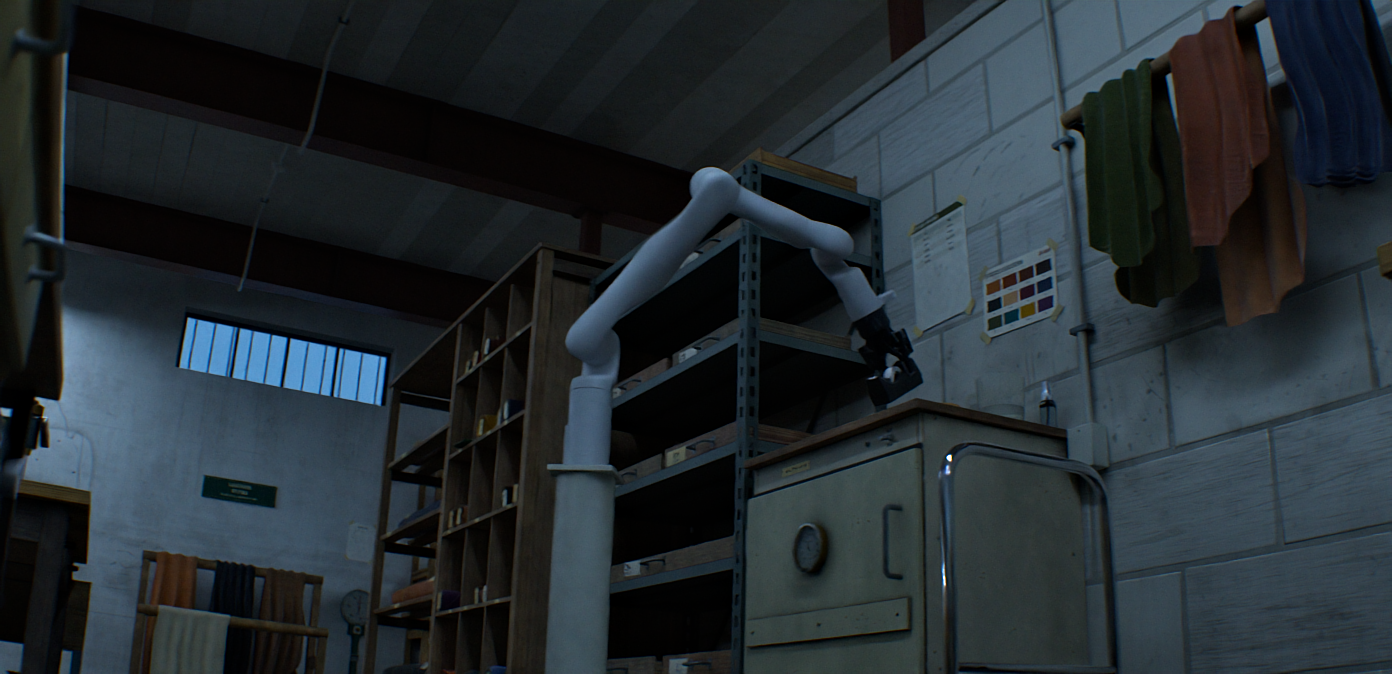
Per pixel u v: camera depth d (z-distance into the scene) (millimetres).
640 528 3739
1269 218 1895
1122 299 2307
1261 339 1974
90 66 4370
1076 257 2422
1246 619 1879
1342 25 1742
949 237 2863
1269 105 1957
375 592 5083
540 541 3558
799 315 3438
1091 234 2178
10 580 4047
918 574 2034
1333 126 1717
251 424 6870
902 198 3080
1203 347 2093
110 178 5840
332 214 6209
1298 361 1892
